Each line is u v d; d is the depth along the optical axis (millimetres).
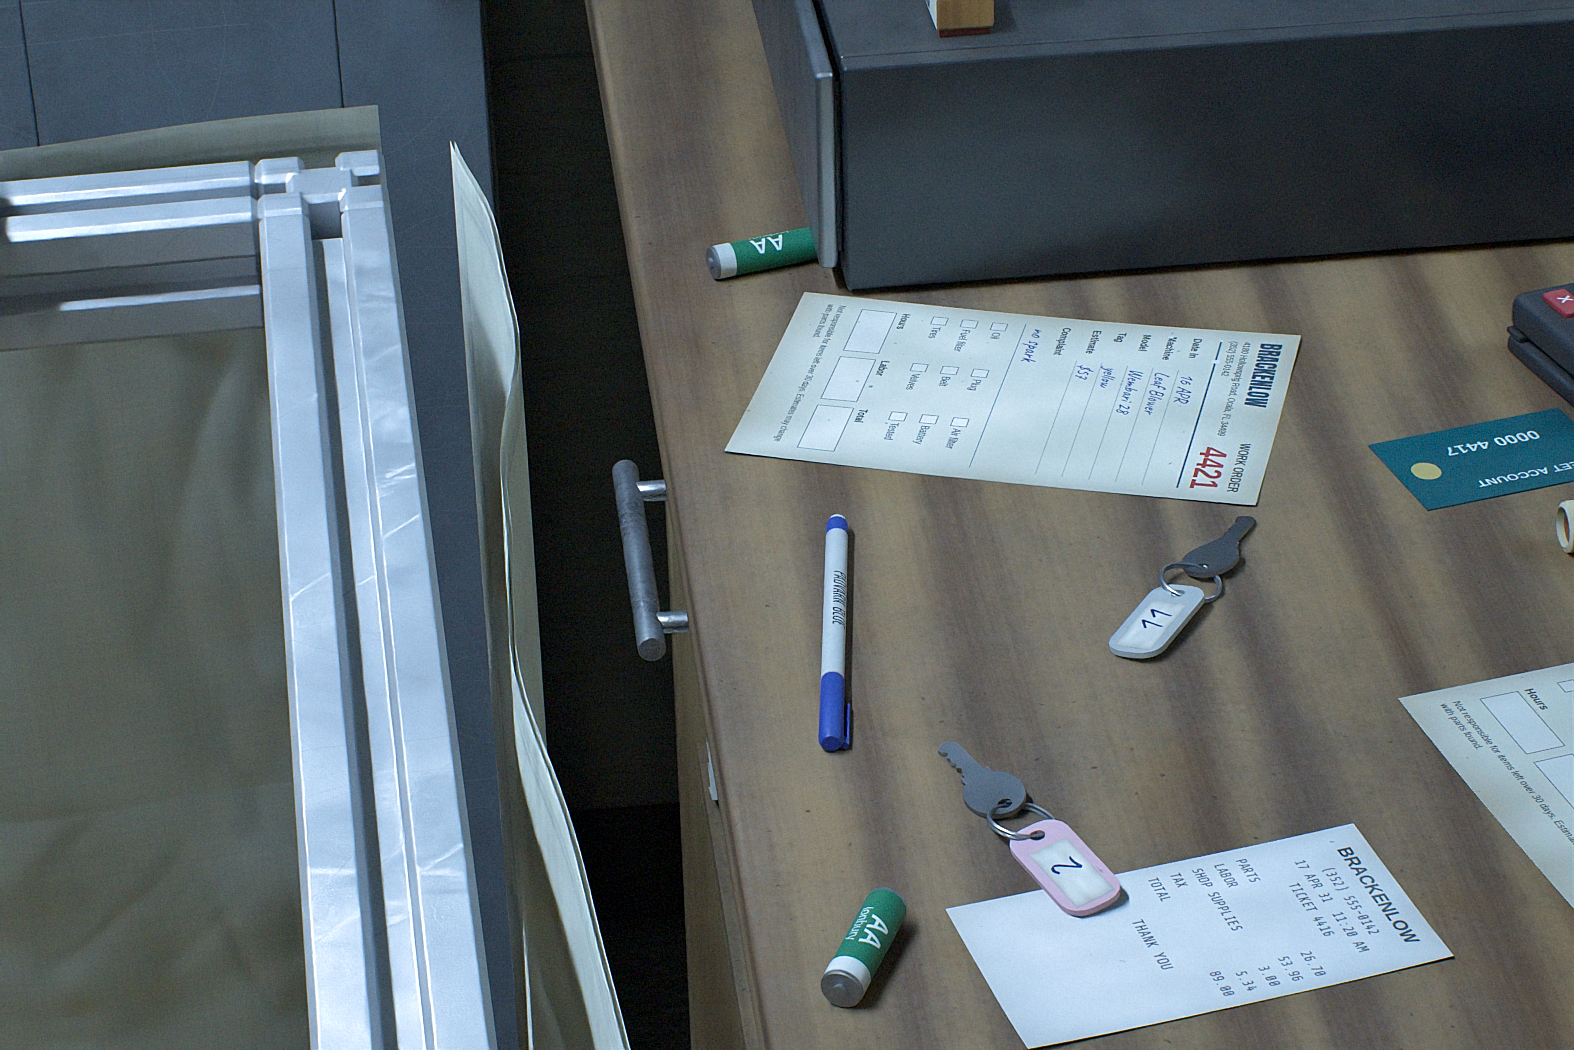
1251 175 1690
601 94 1946
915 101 1654
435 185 2072
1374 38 1662
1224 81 1665
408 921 672
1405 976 1287
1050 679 1443
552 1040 745
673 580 2231
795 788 1387
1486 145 1695
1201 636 1465
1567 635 1459
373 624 753
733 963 2109
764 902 1331
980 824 1366
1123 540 1524
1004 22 1678
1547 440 1580
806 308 1692
